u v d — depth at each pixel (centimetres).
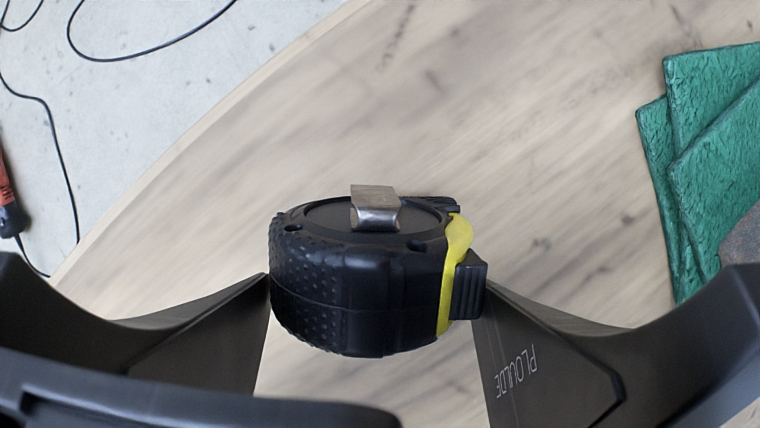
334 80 16.2
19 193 82.6
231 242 17.6
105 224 17.0
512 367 10.6
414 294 11.9
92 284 17.6
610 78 16.9
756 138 15.8
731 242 16.4
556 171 17.8
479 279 13.0
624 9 16.0
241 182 17.0
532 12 16.0
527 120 17.2
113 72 78.1
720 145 15.7
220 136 16.4
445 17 15.8
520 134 17.3
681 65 15.4
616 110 17.3
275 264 12.9
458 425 21.1
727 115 15.5
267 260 17.9
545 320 9.2
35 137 79.6
